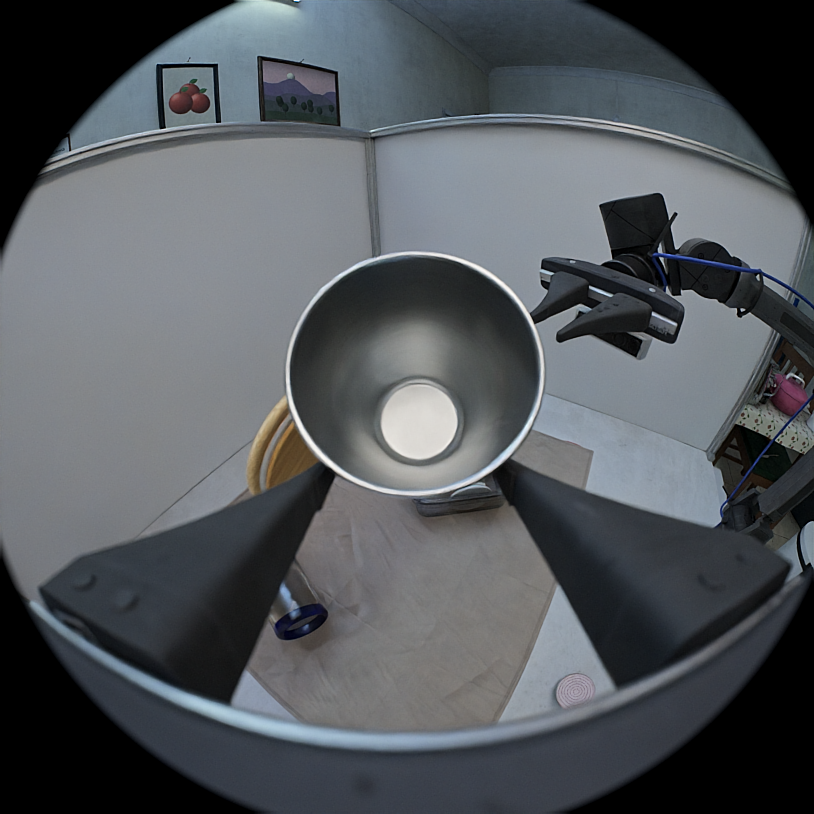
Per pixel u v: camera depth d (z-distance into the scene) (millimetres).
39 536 247
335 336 119
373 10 828
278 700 268
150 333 409
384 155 654
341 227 708
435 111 1716
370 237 811
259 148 431
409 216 733
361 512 537
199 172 362
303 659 324
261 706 257
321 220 646
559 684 265
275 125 417
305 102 954
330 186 621
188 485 557
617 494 527
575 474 580
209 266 465
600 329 201
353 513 535
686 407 574
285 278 630
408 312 134
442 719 259
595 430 681
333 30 784
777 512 211
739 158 227
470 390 170
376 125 1371
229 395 603
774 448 870
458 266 102
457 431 194
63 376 281
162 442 483
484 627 364
